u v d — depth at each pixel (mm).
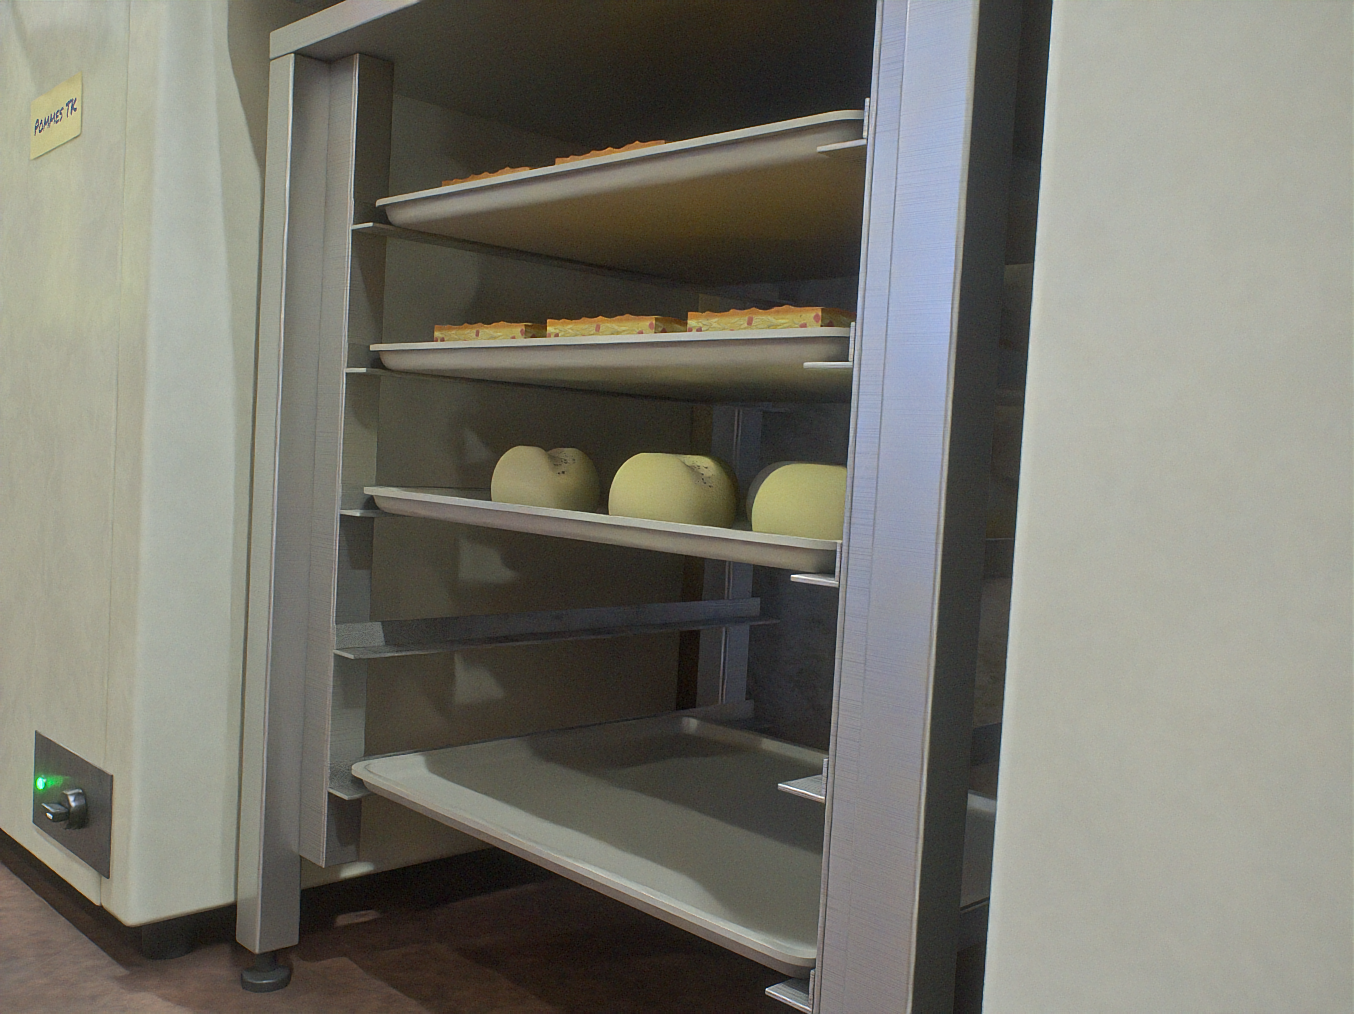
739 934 624
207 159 917
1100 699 380
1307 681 338
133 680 914
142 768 918
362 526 906
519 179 756
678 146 657
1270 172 345
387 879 1172
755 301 1163
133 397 914
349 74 883
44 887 1105
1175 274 364
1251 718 348
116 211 939
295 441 905
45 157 1050
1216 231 355
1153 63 369
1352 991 329
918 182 506
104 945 990
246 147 937
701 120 1005
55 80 1033
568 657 1196
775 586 1224
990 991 408
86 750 978
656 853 782
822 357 600
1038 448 395
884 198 555
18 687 1094
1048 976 392
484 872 1206
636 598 1253
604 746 1053
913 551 507
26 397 1082
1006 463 1044
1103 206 380
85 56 985
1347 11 331
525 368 771
